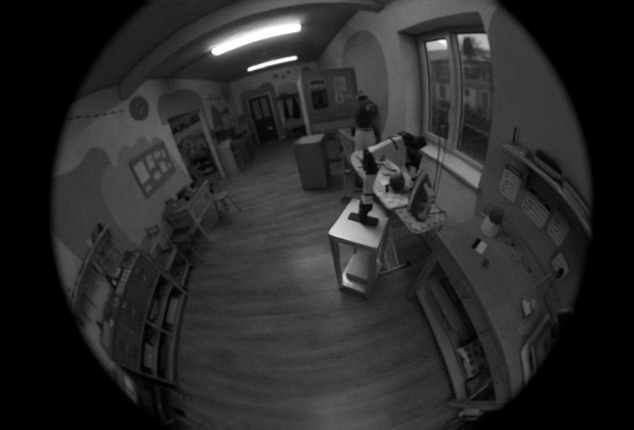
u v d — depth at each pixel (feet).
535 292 0.899
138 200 4.459
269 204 9.526
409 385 2.191
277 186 11.069
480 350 1.634
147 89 4.010
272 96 18.115
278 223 8.093
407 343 3.229
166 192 6.498
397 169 4.546
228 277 5.876
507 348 0.632
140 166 4.584
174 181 7.241
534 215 1.335
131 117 3.486
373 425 1.380
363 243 3.132
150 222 5.086
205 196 12.181
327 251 6.368
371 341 3.549
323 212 8.229
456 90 3.106
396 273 5.102
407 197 3.510
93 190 1.838
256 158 17.002
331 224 7.496
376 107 7.137
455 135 3.944
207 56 5.796
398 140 2.489
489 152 2.318
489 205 2.625
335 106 9.144
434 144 5.055
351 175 9.654
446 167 3.813
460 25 1.341
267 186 11.329
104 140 2.119
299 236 7.214
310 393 2.504
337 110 9.310
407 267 5.175
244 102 17.812
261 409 1.962
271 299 5.034
